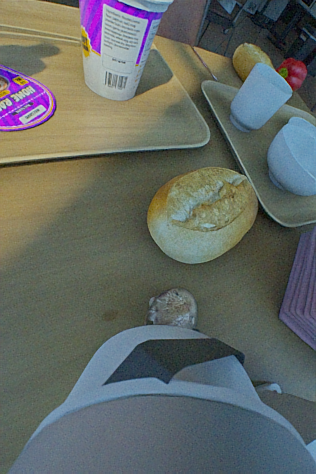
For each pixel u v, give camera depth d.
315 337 0.202
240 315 0.193
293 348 0.203
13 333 0.122
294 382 0.188
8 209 0.148
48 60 0.218
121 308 0.153
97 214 0.175
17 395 0.111
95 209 0.176
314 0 3.108
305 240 0.263
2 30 0.209
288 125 0.268
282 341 0.201
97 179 0.188
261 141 0.337
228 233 0.163
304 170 0.232
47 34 0.231
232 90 0.352
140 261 0.174
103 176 0.192
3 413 0.105
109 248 0.168
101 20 0.159
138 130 0.229
